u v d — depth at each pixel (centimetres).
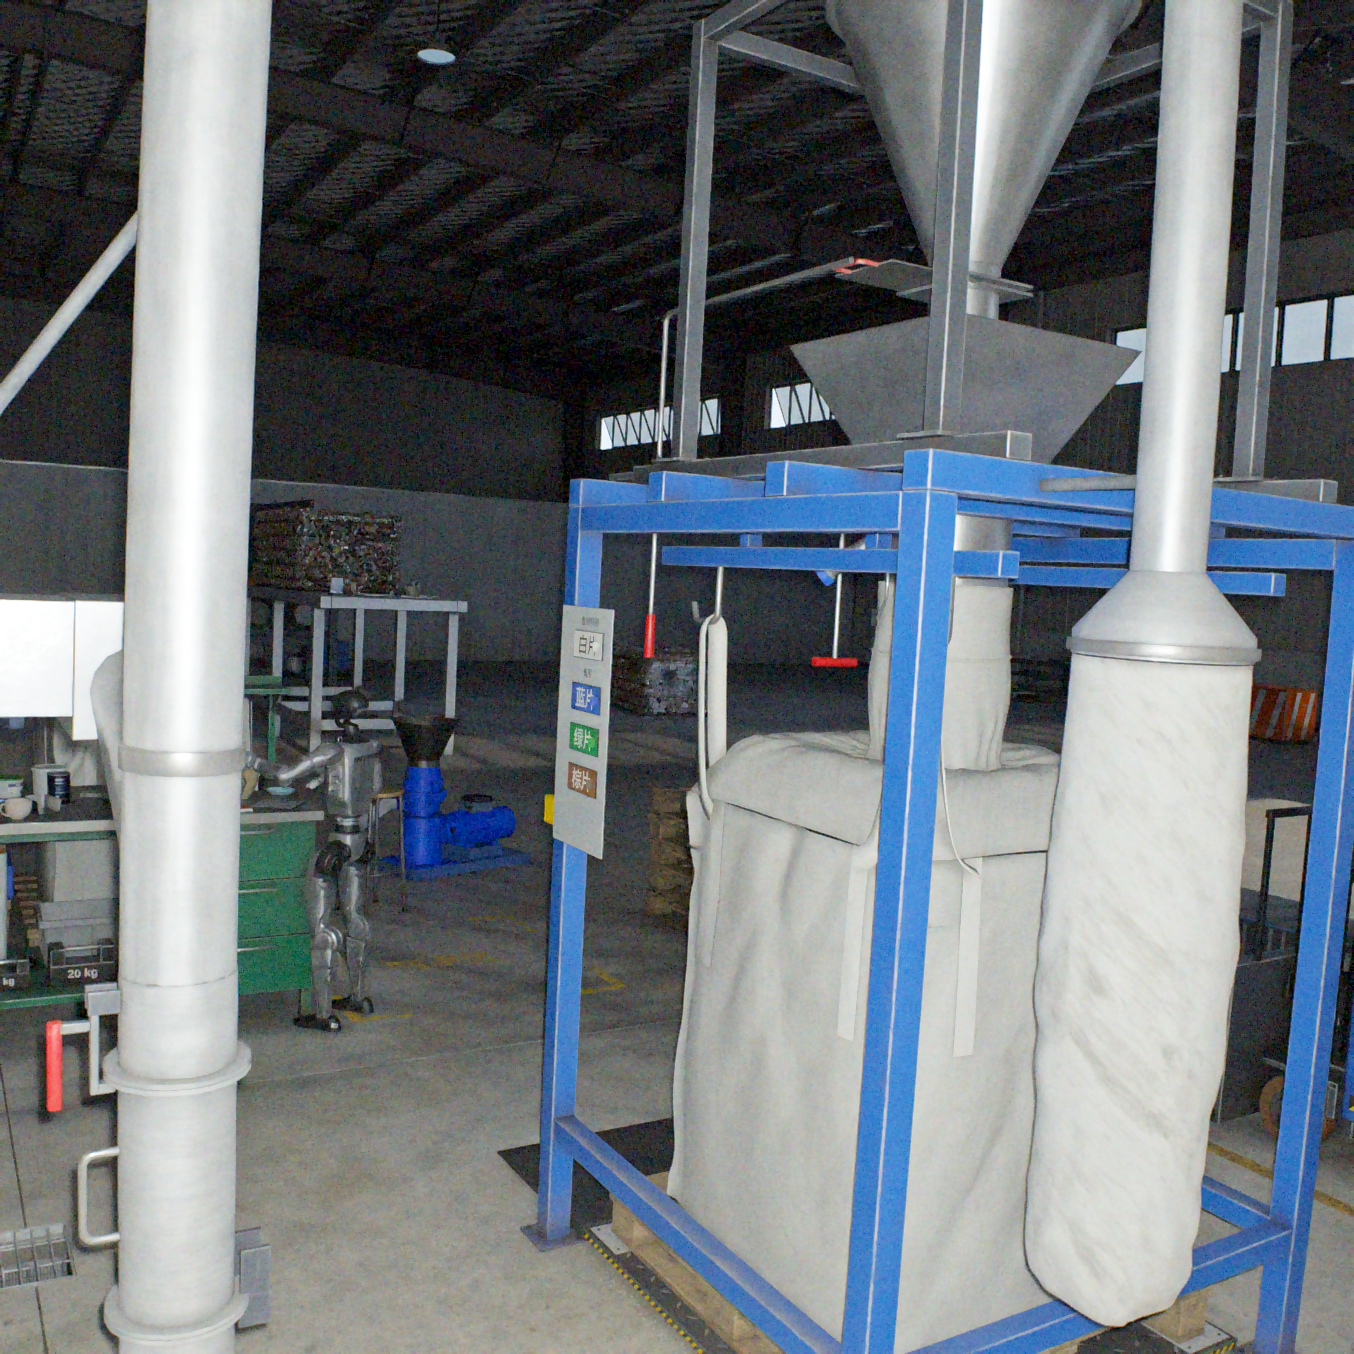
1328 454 1962.5
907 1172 229.5
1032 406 292.7
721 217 2204.6
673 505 289.7
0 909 488.4
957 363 242.6
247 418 160.6
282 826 494.8
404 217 2605.9
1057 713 2027.9
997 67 279.5
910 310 2768.6
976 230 295.7
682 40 1668.2
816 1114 281.1
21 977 464.7
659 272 2855.3
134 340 156.3
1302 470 2000.9
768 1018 295.3
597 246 2665.6
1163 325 201.1
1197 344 198.8
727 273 2805.4
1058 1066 207.9
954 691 298.0
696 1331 300.9
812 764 297.6
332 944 491.1
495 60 1781.8
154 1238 162.5
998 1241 277.2
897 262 283.5
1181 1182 202.4
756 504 261.2
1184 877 195.9
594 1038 503.3
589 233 2599.0
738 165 2117.9
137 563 156.7
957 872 263.7
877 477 264.4
